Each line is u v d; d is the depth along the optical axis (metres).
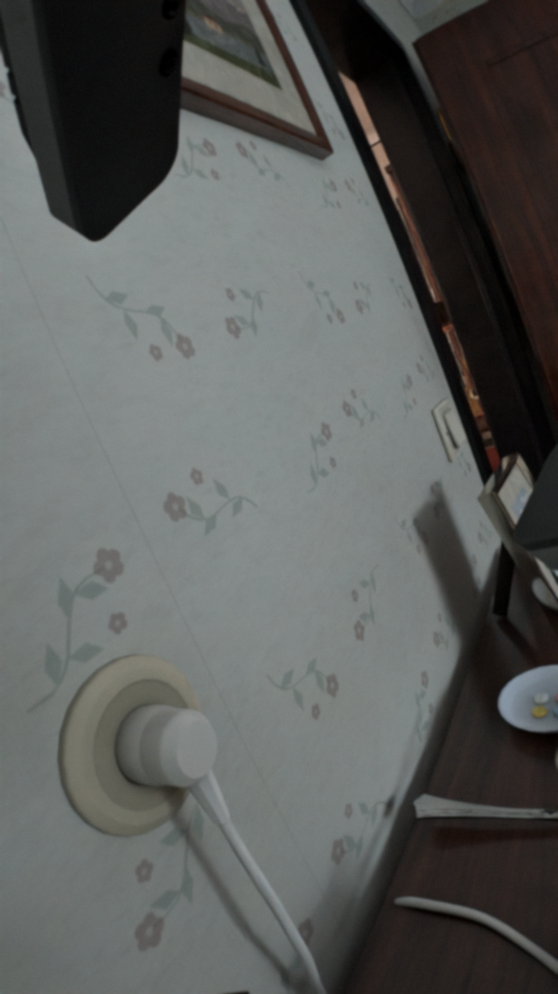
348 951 0.329
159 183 0.079
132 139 0.066
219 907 0.259
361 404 0.543
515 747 0.424
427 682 0.515
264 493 0.375
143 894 0.228
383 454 0.558
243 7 0.536
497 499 0.511
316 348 0.492
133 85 0.058
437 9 1.965
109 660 0.247
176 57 0.061
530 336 1.523
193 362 0.347
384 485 0.542
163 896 0.236
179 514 0.305
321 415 0.470
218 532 0.328
